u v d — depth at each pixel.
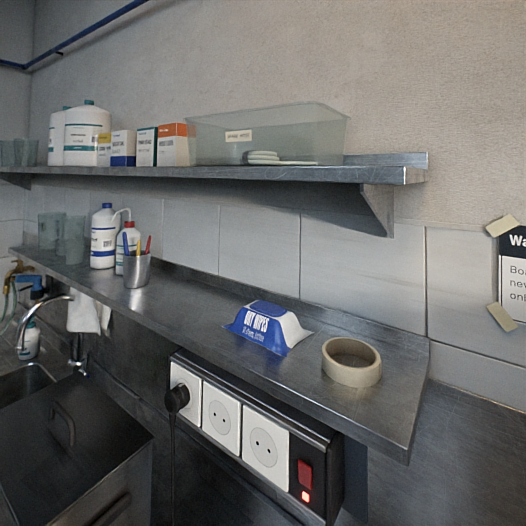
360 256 0.595
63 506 0.458
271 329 0.532
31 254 1.080
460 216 0.501
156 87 1.024
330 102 0.647
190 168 0.568
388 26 0.584
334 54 0.647
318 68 0.668
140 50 1.093
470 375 0.483
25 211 1.712
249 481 0.724
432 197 0.526
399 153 0.546
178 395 0.523
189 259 0.886
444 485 0.489
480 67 0.495
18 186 1.705
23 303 1.637
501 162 0.473
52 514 0.447
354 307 0.597
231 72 0.822
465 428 0.476
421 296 0.529
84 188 1.299
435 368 0.512
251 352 0.509
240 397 0.473
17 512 0.449
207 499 0.732
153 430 0.911
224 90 0.835
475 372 0.480
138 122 1.078
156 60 1.031
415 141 0.546
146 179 1.033
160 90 1.010
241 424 0.476
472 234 0.491
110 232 0.942
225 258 0.803
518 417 0.440
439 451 0.495
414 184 0.544
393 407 0.393
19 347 0.973
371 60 0.600
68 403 0.660
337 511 0.395
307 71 0.684
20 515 0.445
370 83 0.599
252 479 0.708
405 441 0.343
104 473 0.508
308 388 0.426
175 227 0.931
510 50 0.473
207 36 0.886
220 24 0.856
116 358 1.073
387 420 0.372
